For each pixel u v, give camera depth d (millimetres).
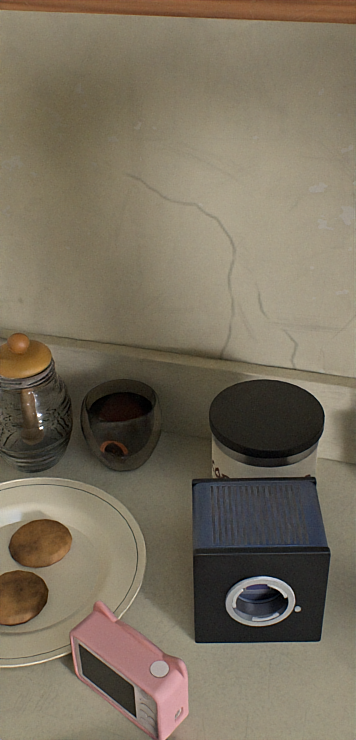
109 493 882
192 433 952
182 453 933
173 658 632
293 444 742
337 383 865
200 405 927
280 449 737
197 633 715
